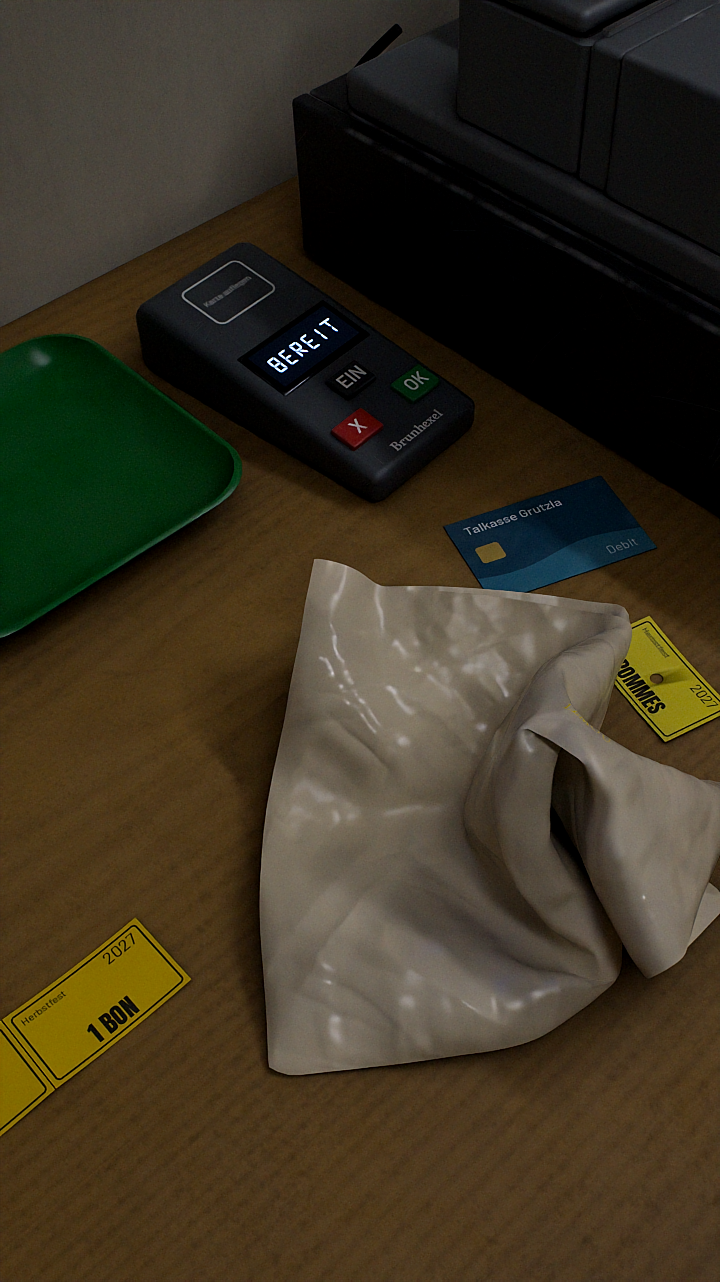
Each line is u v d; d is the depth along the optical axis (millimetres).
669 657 581
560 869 460
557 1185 441
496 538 630
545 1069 466
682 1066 465
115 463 666
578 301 622
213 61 762
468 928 484
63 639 600
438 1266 426
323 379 665
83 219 762
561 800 471
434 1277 424
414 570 620
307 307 691
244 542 635
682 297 583
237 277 699
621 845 431
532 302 647
